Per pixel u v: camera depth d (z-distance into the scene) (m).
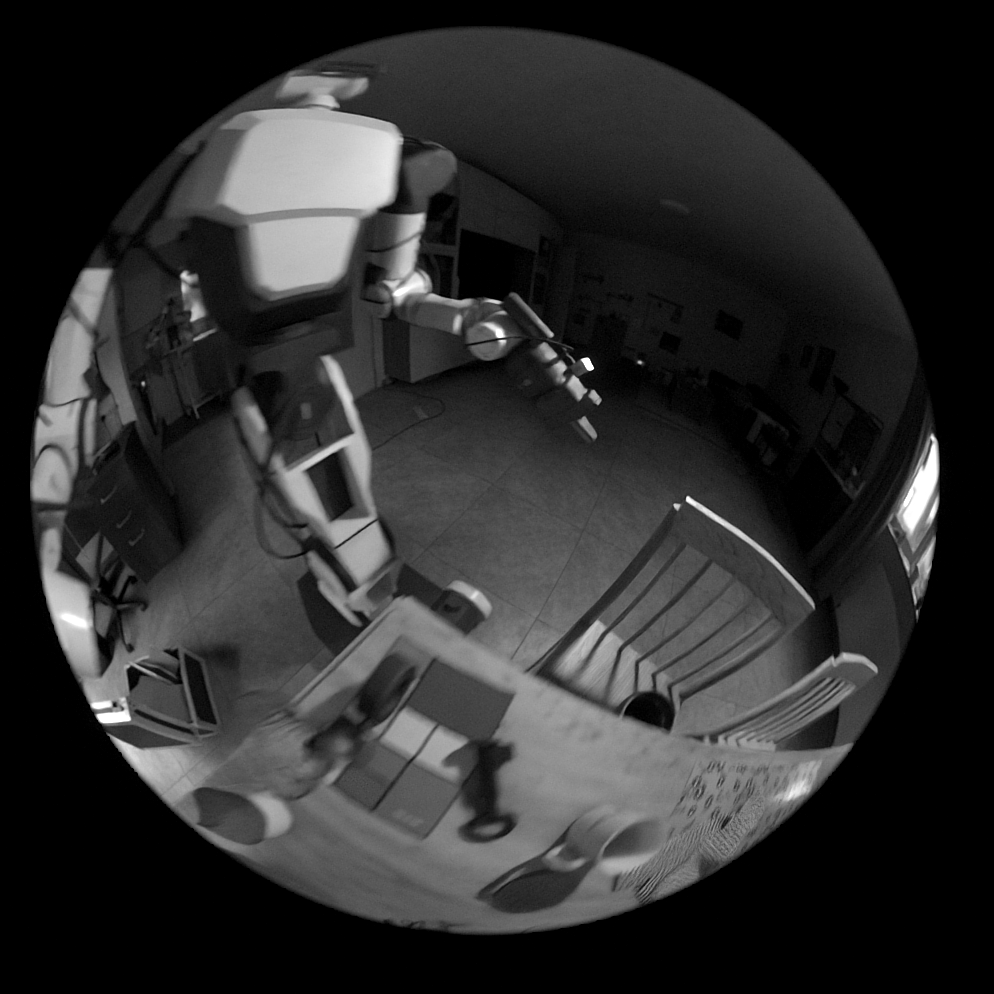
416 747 0.214
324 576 0.470
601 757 0.206
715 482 2.027
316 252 0.198
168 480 1.135
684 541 0.421
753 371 3.517
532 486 1.735
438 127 0.867
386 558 0.565
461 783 0.184
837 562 0.834
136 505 0.615
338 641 0.766
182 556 0.943
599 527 1.518
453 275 2.229
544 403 0.479
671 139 0.446
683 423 2.936
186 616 0.718
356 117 0.084
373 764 0.186
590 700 0.482
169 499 1.069
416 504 1.526
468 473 1.772
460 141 1.124
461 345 2.885
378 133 0.114
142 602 0.581
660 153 0.675
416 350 2.372
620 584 0.536
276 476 0.349
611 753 0.209
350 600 0.530
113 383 0.472
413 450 1.905
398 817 0.134
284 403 0.307
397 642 0.317
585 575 1.268
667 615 1.090
